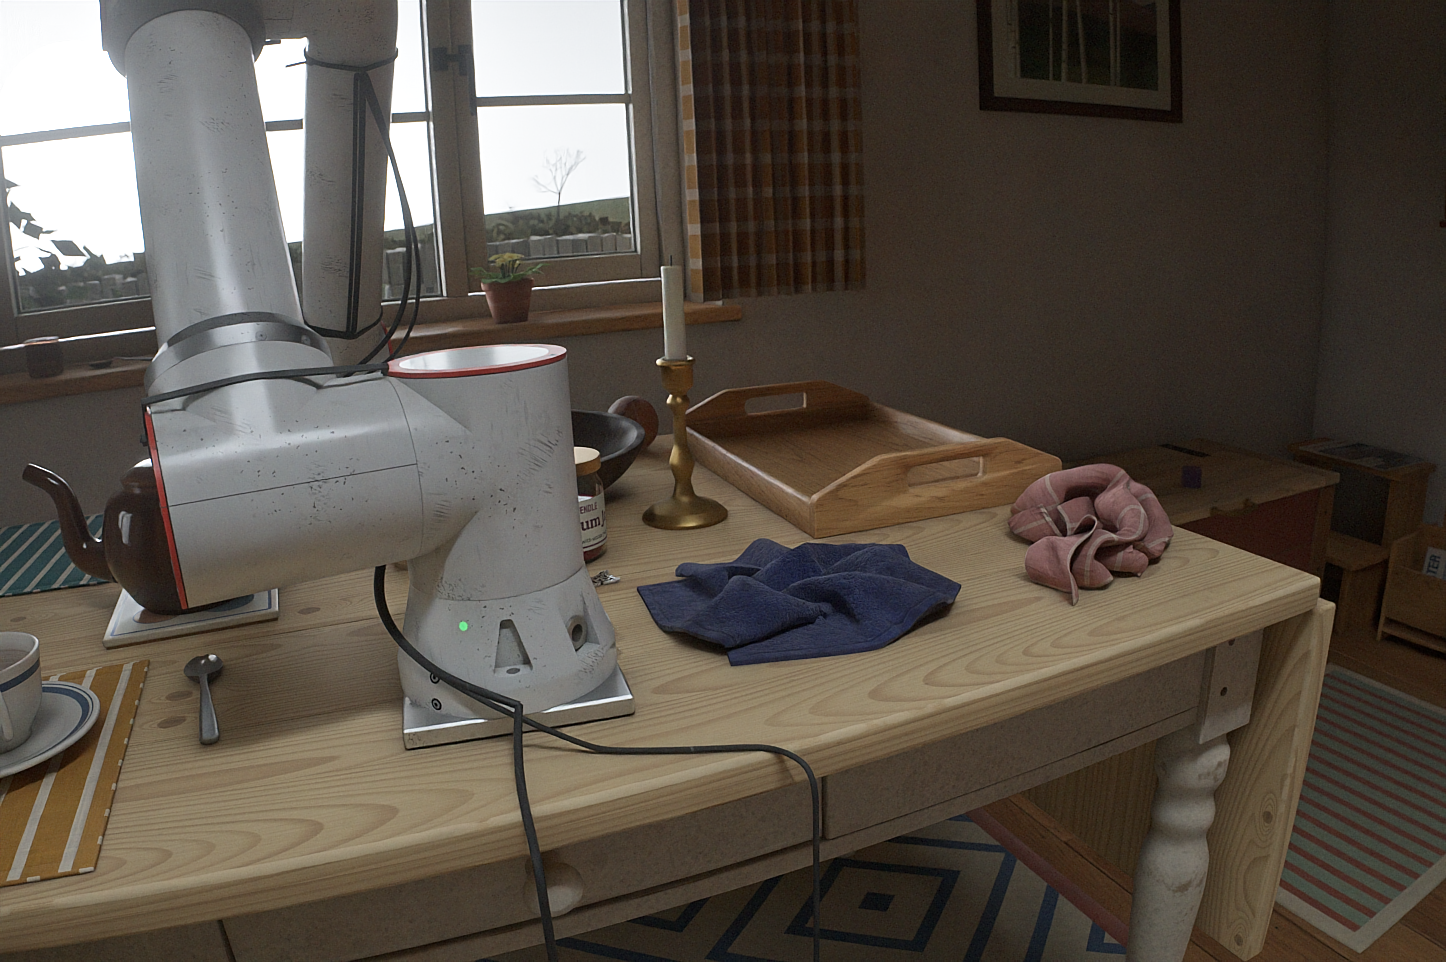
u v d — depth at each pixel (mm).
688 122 1610
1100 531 764
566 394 596
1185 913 860
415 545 552
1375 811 1529
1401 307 2310
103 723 588
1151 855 870
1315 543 2025
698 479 1153
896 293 1975
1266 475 2022
